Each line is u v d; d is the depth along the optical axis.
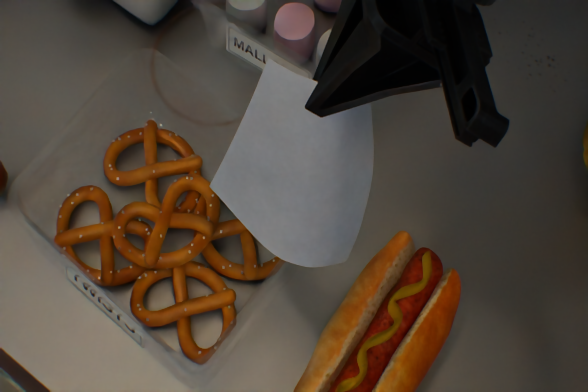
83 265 0.828
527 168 0.879
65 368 0.808
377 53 0.570
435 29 0.515
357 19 0.574
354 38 0.561
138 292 0.819
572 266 0.844
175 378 0.805
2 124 0.894
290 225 0.654
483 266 0.844
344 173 0.638
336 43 0.579
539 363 0.811
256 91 0.602
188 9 0.942
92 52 0.923
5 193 0.867
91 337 0.818
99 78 0.912
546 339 0.819
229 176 0.658
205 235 0.822
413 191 0.870
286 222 0.653
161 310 0.811
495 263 0.845
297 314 0.827
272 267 0.828
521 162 0.882
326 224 0.656
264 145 0.626
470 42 0.514
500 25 0.937
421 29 0.524
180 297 0.815
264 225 0.662
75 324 0.822
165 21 0.936
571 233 0.856
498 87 0.911
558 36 0.933
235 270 0.827
